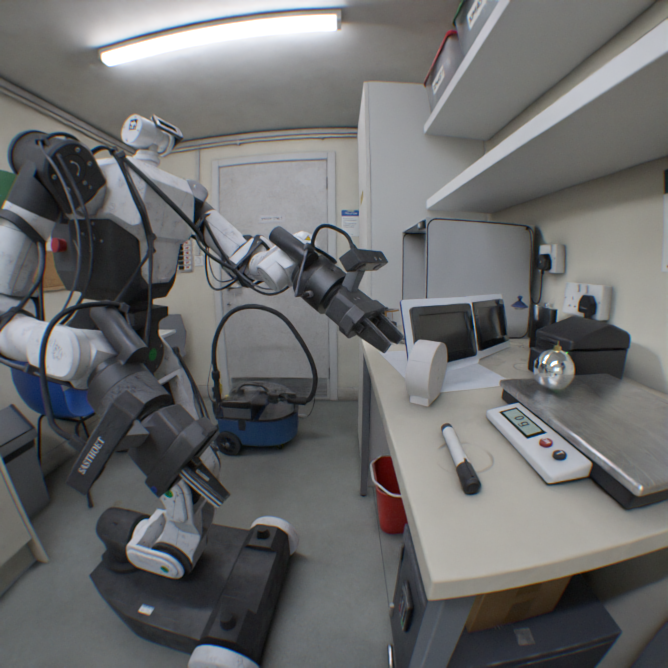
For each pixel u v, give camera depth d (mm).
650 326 490
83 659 583
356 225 2405
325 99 1778
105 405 301
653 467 211
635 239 513
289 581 983
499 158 597
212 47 1162
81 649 609
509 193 864
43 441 1430
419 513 256
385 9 969
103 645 638
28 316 374
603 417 319
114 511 841
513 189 815
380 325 562
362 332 510
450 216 1275
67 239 539
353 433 2136
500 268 908
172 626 636
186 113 1789
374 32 1121
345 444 1994
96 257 525
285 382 2696
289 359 2652
